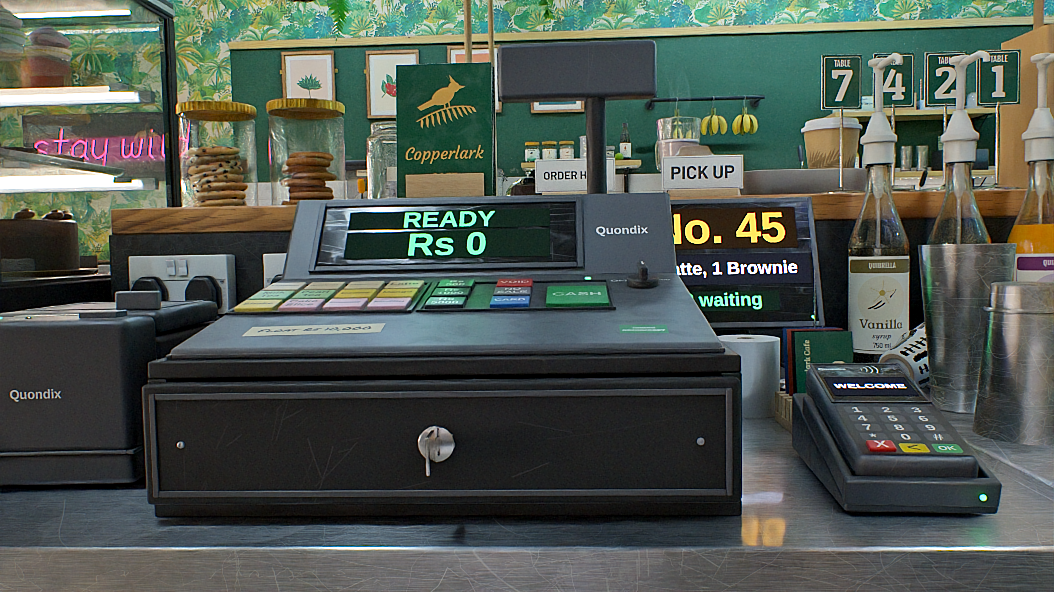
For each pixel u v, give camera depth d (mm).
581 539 499
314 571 494
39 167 1223
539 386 519
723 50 4734
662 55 4752
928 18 4668
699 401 515
